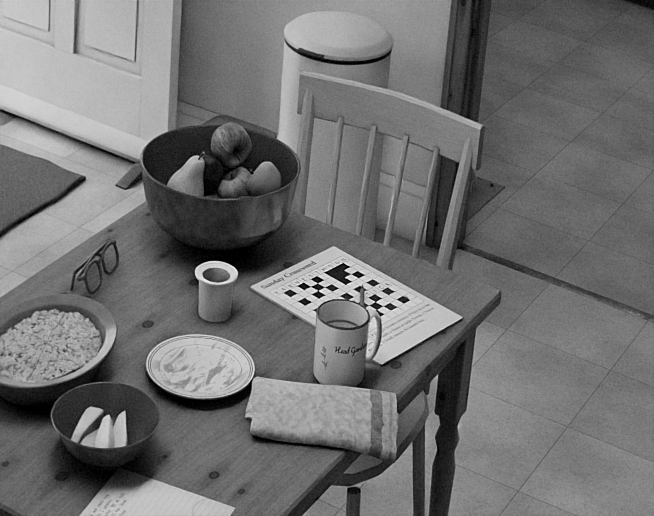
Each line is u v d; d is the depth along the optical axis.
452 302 2.640
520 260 4.557
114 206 4.540
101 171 4.718
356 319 2.401
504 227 4.718
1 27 4.886
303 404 2.276
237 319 2.513
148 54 4.600
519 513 3.556
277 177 2.686
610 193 5.010
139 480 2.134
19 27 4.849
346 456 2.256
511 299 4.361
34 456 2.148
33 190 4.551
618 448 3.818
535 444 3.791
